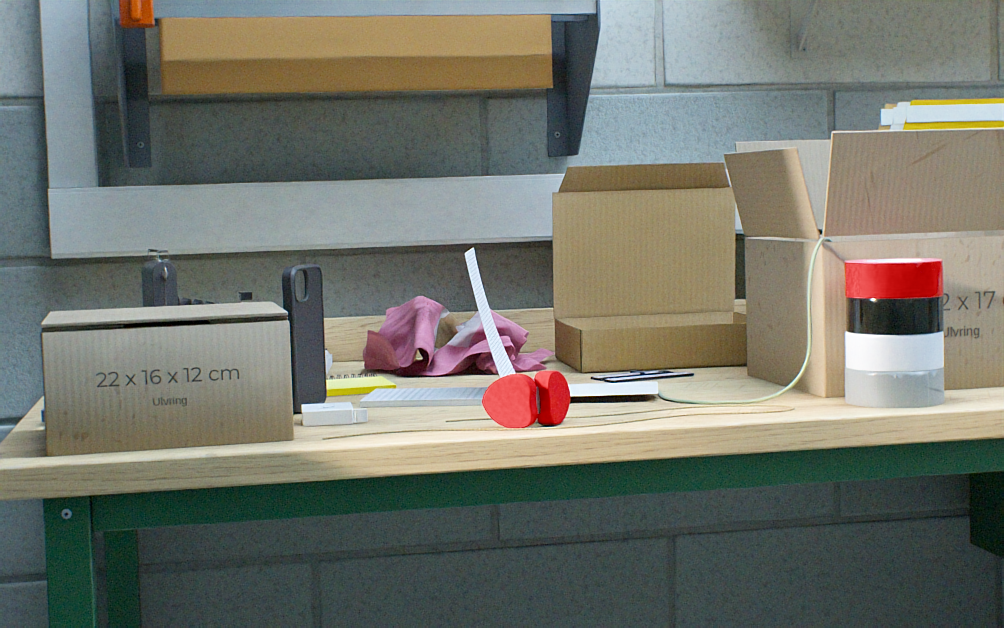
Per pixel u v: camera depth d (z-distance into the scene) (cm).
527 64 201.4
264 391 143.2
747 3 221.4
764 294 176.6
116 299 208.2
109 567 204.2
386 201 208.4
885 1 225.2
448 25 199.1
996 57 229.3
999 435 151.5
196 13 189.2
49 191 200.5
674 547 225.0
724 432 146.4
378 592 217.3
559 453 143.6
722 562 226.3
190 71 193.7
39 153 205.2
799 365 167.8
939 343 154.2
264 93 210.4
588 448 144.0
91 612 139.7
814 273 162.8
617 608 223.8
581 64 207.5
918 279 152.1
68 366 139.0
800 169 160.2
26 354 206.5
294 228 206.4
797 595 228.8
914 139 159.3
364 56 197.5
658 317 208.3
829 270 161.0
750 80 222.3
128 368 140.2
